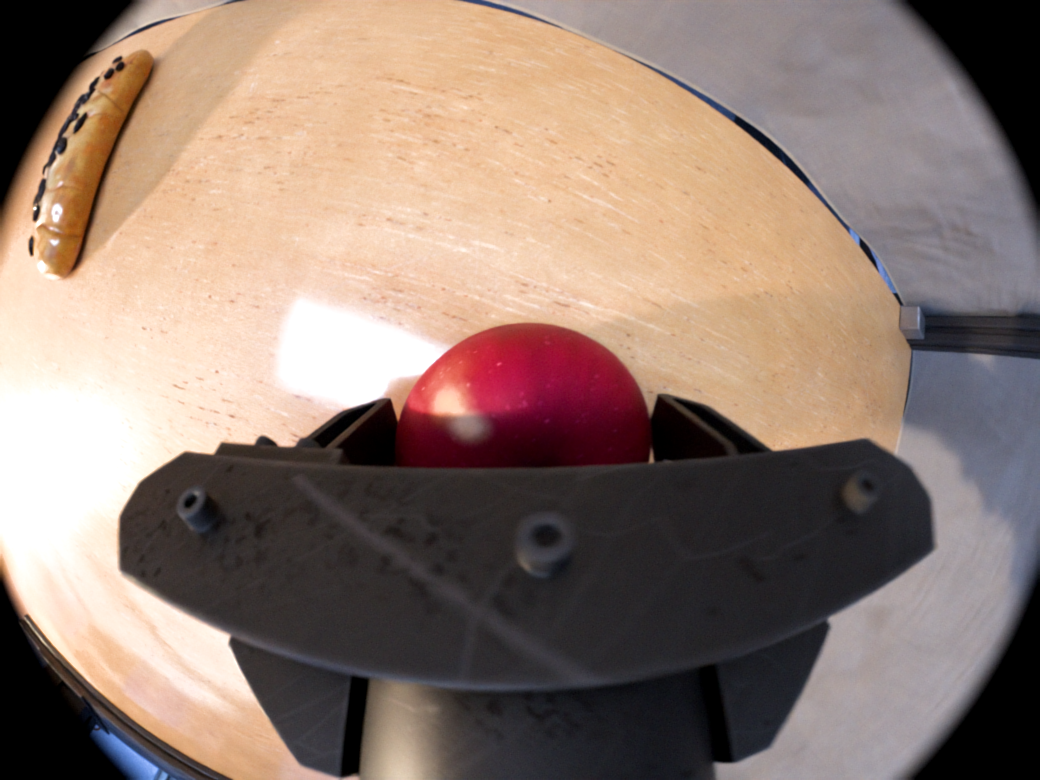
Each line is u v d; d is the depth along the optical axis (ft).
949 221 0.328
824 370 0.627
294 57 0.350
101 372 0.332
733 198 0.536
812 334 0.607
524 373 0.262
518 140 0.453
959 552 0.401
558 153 0.467
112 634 0.331
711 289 0.539
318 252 0.417
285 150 0.382
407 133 0.420
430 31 0.396
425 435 0.267
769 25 0.257
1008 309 0.286
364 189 0.419
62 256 0.222
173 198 0.341
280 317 0.415
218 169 0.357
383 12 0.368
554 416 0.266
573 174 0.475
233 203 0.375
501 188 0.457
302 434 0.436
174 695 0.381
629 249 0.503
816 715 0.598
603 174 0.484
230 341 0.400
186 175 0.341
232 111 0.342
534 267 0.478
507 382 0.259
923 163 0.274
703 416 0.298
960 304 0.487
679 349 0.535
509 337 0.293
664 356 0.531
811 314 0.603
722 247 0.538
